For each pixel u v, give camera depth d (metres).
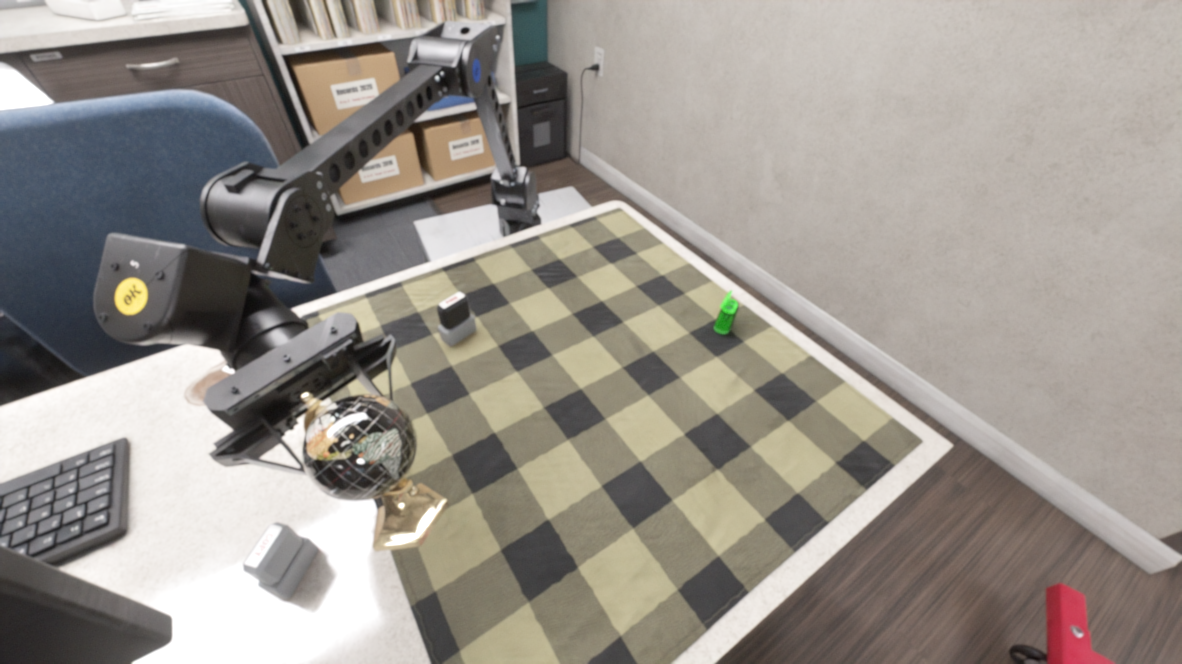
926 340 1.453
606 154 2.462
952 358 1.409
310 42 1.707
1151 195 0.961
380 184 2.166
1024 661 1.036
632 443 0.586
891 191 1.371
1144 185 0.963
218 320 0.333
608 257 0.850
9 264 0.652
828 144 1.472
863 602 1.140
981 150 1.162
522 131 2.445
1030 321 1.213
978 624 1.112
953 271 1.317
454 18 1.920
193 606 0.454
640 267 0.832
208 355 0.672
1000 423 1.367
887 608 1.132
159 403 0.614
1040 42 1.008
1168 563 1.159
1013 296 1.223
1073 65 0.981
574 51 2.353
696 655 0.434
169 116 0.623
